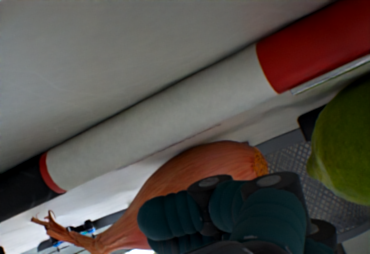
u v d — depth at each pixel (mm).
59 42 65
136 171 283
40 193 129
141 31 72
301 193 135
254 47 101
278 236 110
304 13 96
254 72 100
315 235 147
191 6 70
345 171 237
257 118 251
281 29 101
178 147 244
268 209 121
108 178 261
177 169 256
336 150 237
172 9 69
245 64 101
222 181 152
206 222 153
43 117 98
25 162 133
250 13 83
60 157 124
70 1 55
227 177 154
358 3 91
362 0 91
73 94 90
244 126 266
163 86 110
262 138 426
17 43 61
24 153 123
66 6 56
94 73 83
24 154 124
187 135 112
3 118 88
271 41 100
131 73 91
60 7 56
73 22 61
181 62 97
